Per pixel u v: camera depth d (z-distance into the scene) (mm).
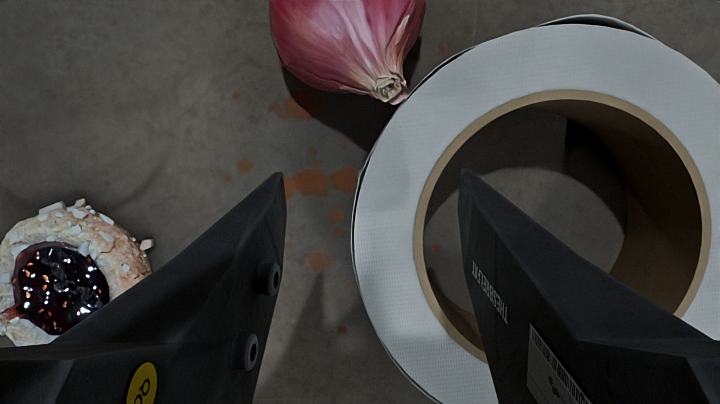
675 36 205
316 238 219
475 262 112
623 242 215
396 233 169
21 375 53
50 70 214
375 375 225
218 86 213
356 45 166
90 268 210
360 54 166
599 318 77
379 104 212
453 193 215
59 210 210
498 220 102
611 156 211
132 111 215
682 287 171
